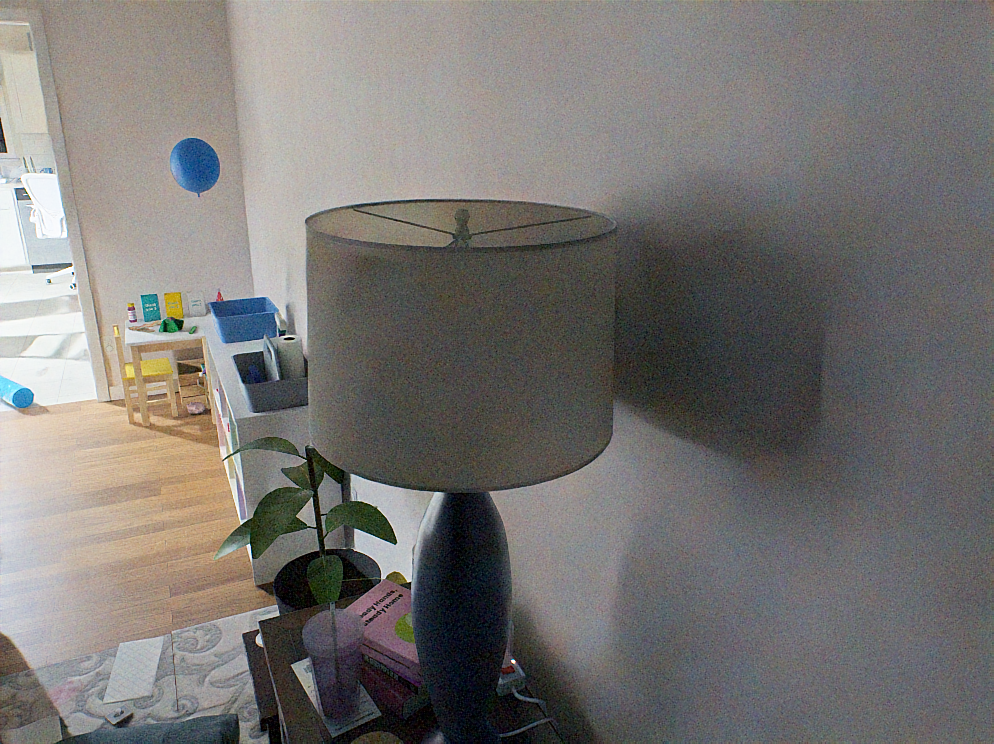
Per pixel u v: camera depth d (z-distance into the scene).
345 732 1.240
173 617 2.666
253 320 3.382
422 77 1.569
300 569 2.055
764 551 0.824
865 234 0.655
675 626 0.999
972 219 0.569
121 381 4.529
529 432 0.807
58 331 5.820
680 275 0.891
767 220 0.756
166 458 3.824
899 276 0.631
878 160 0.634
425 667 1.088
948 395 0.605
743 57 0.756
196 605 2.730
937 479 0.624
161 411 4.387
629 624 1.105
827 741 0.777
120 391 4.536
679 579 0.976
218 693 2.318
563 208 1.024
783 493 0.786
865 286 0.662
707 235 0.839
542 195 1.170
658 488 0.991
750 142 0.762
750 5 0.738
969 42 0.553
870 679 0.715
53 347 5.456
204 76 4.194
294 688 1.330
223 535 3.165
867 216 0.651
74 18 3.861
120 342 4.056
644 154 0.923
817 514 0.748
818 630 0.767
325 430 0.869
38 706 2.260
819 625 0.765
